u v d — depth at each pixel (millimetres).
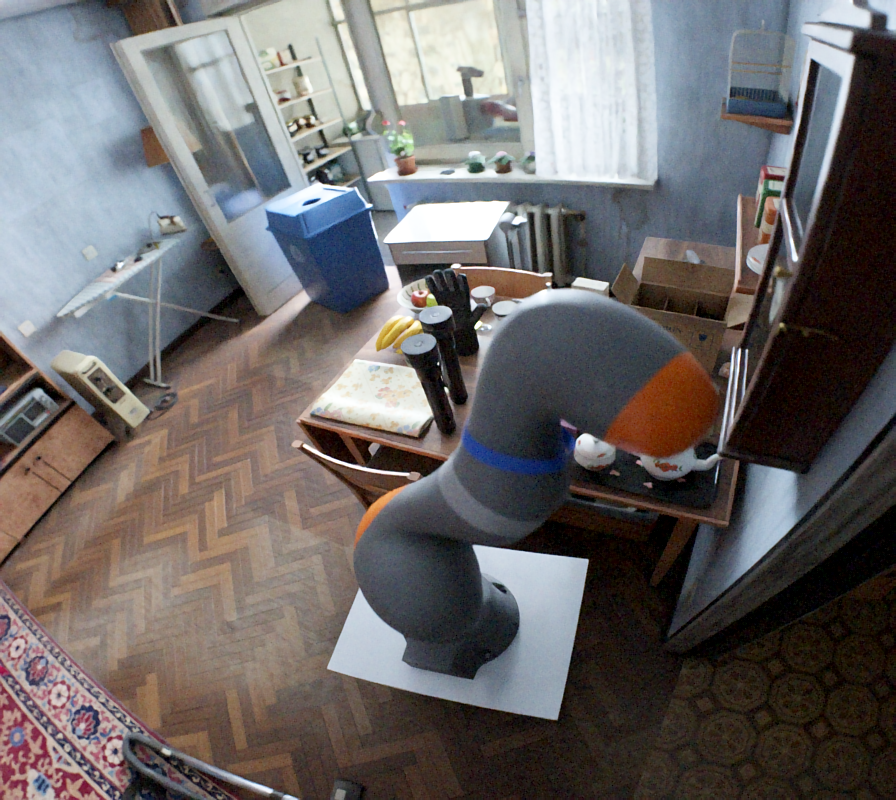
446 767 1263
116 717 1451
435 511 535
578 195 2378
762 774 1066
